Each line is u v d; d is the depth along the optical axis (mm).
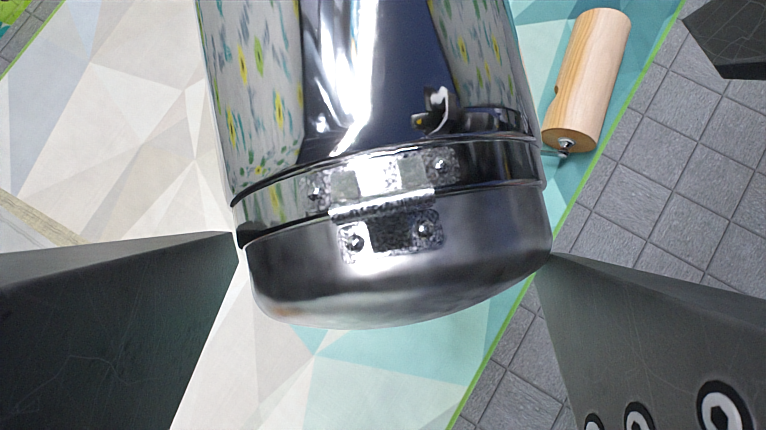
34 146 450
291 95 77
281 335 404
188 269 85
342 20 76
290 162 77
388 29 76
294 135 76
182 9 473
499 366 392
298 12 77
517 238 80
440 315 90
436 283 75
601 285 80
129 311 66
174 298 80
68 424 55
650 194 415
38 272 51
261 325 406
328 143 74
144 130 448
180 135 446
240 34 83
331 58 75
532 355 392
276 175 78
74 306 54
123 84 459
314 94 75
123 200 435
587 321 84
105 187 438
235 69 84
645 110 431
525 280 404
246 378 398
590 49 392
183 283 84
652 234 408
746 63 65
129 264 65
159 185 436
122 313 65
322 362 398
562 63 414
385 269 73
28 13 481
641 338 67
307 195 75
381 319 83
